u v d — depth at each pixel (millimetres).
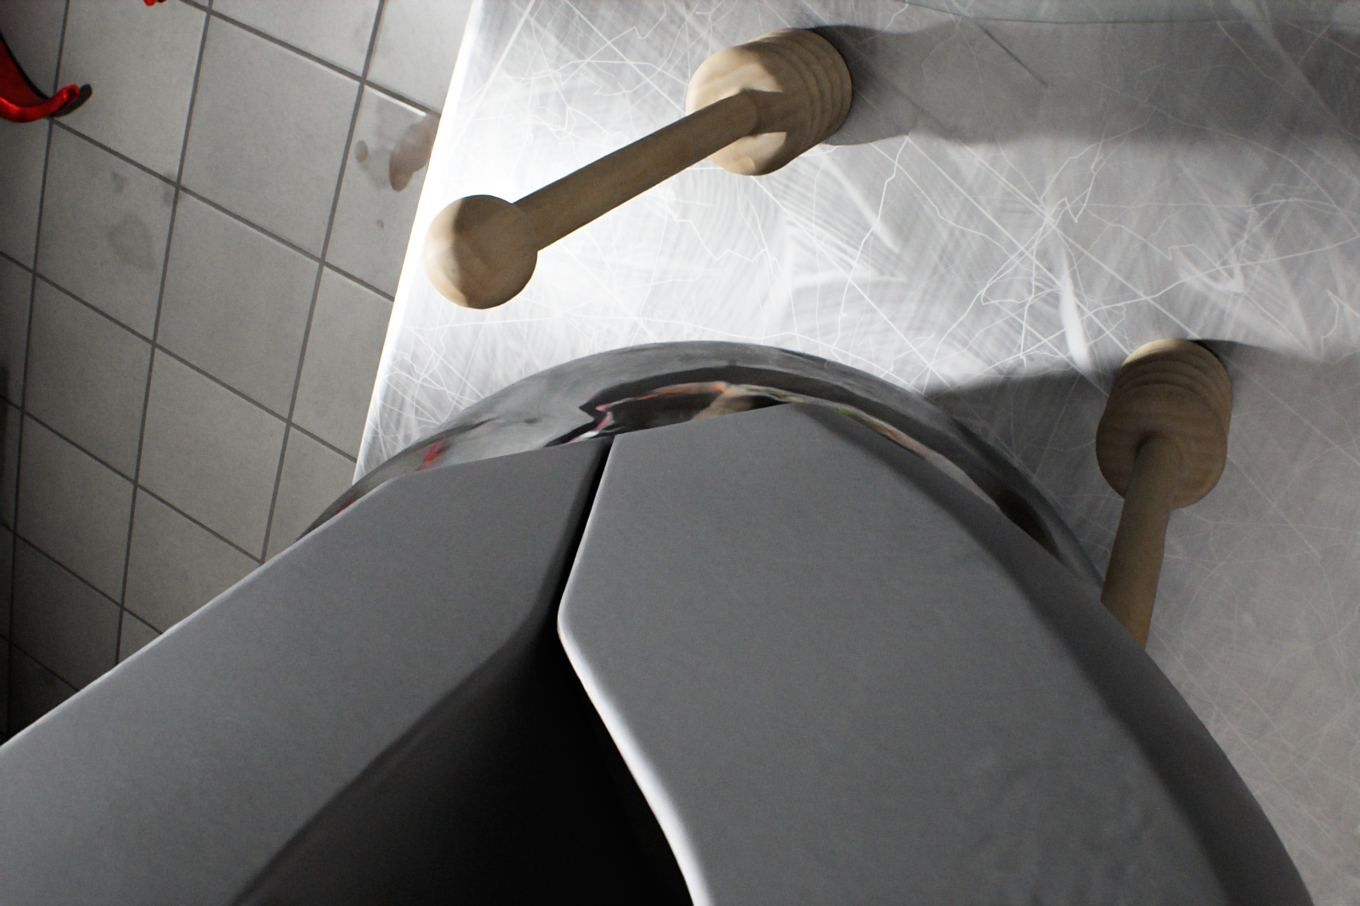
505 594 67
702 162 251
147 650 71
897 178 239
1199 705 253
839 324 253
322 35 1338
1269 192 215
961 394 249
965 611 56
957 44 226
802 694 53
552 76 256
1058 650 52
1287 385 225
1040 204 231
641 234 261
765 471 75
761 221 251
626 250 264
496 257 146
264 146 1414
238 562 1657
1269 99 210
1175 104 216
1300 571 236
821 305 253
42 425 1713
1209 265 223
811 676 54
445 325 286
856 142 239
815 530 67
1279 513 234
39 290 1625
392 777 56
